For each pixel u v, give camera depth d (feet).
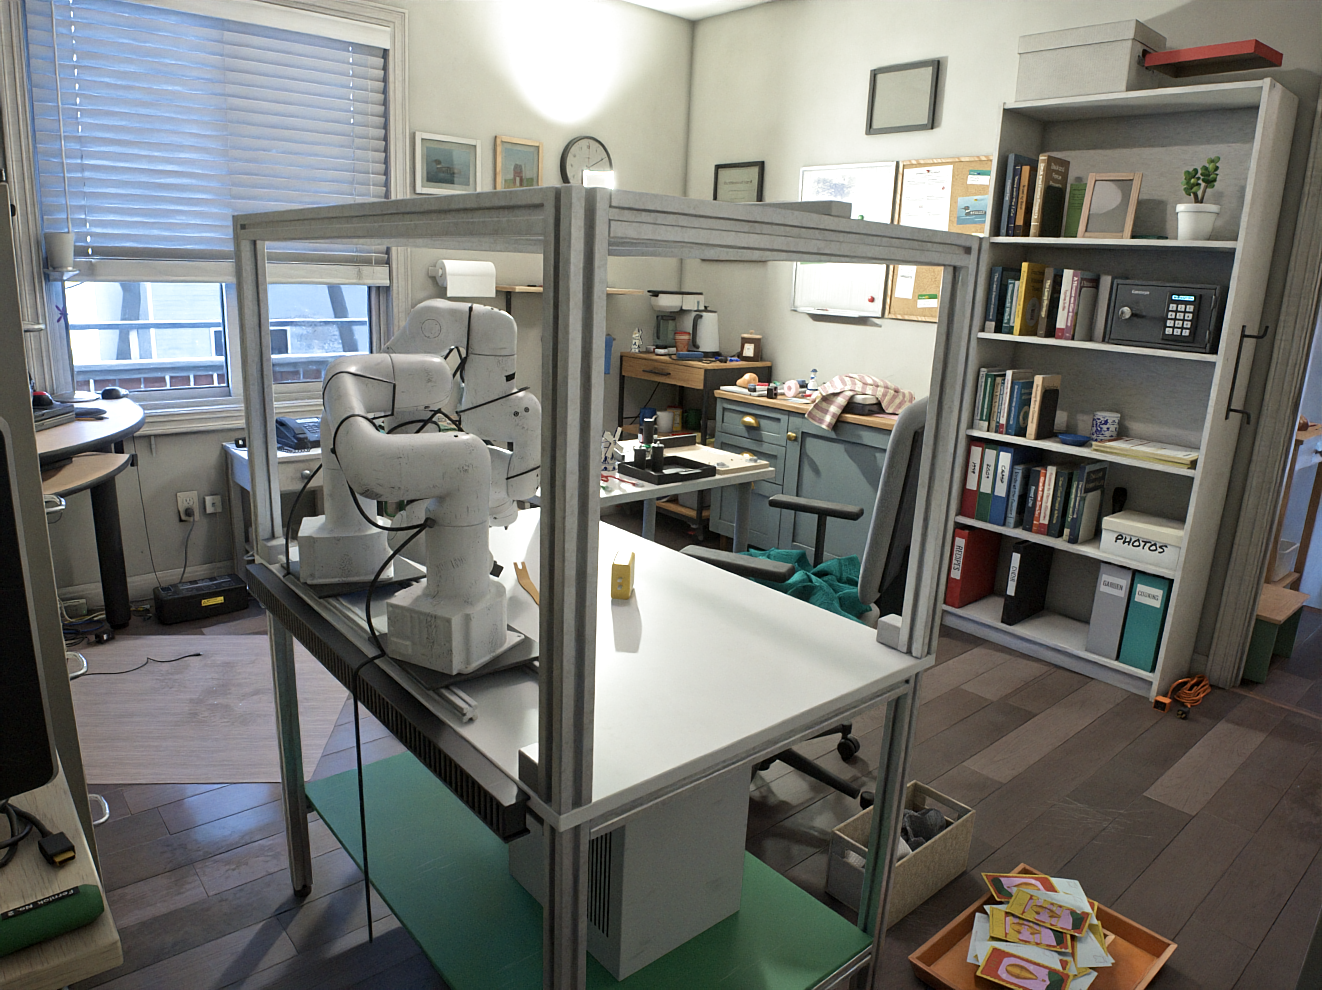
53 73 8.695
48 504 9.487
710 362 12.768
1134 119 9.107
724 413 12.425
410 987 4.923
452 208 2.775
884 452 10.472
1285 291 8.300
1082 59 8.548
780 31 12.568
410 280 11.664
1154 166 9.028
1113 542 9.113
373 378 3.766
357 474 3.327
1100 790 7.224
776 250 2.842
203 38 9.524
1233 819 6.847
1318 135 7.913
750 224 2.776
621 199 2.398
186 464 10.365
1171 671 9.019
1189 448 9.024
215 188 9.924
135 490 10.053
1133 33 8.138
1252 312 8.286
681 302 13.868
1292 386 8.389
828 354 12.721
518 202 2.482
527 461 4.465
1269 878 6.129
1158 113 8.894
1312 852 6.432
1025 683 9.185
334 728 7.676
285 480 10.079
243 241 4.539
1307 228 8.103
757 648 4.096
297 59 10.184
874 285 11.923
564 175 12.817
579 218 2.324
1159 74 8.710
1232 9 8.320
